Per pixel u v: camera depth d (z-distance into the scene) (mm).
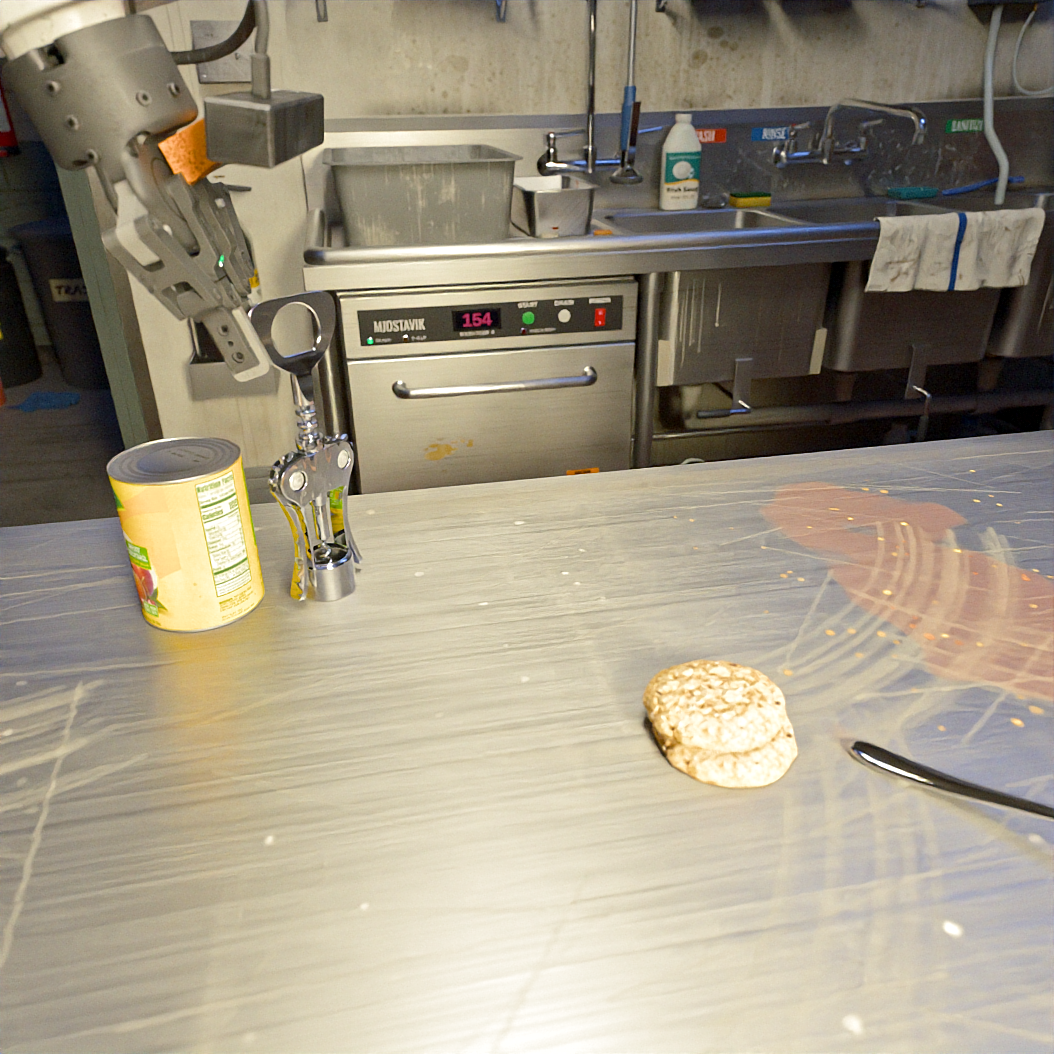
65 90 405
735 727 417
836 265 1958
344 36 2078
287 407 2430
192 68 2048
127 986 331
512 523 674
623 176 1920
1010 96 2453
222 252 467
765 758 420
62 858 386
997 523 662
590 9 2070
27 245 3718
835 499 704
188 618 539
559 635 534
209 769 434
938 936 344
